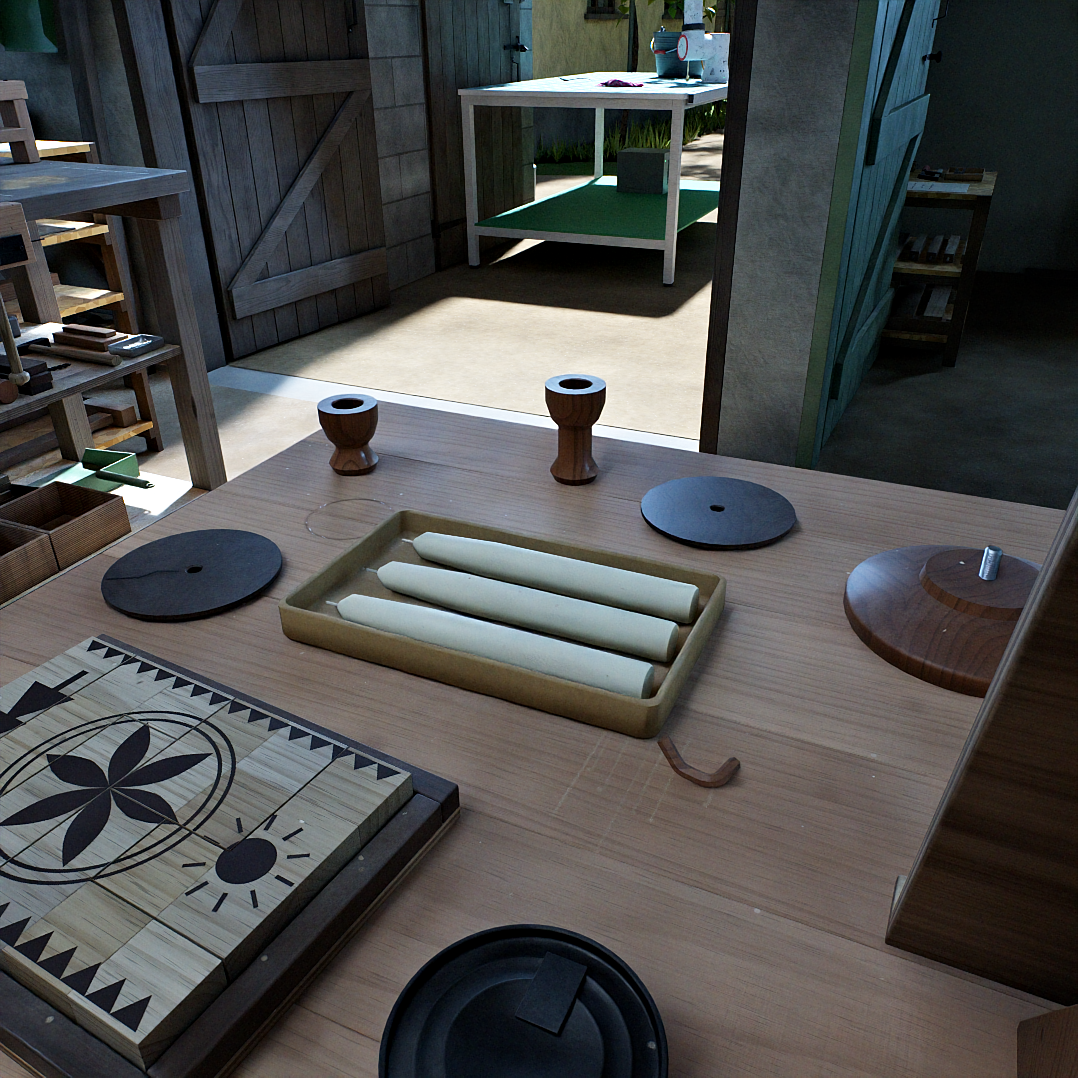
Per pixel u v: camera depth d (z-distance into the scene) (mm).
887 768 409
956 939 281
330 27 3635
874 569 523
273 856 331
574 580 512
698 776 398
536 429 757
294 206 3656
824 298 2422
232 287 3490
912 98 2944
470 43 4780
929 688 458
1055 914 223
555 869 361
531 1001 282
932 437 2912
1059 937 239
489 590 495
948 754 416
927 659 457
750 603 526
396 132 4384
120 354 2043
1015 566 501
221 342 3533
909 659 462
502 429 757
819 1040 300
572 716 434
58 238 2413
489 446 726
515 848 370
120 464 2305
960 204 3279
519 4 5205
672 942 332
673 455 708
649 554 575
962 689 451
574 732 431
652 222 4864
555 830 378
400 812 363
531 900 348
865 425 3005
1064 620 115
